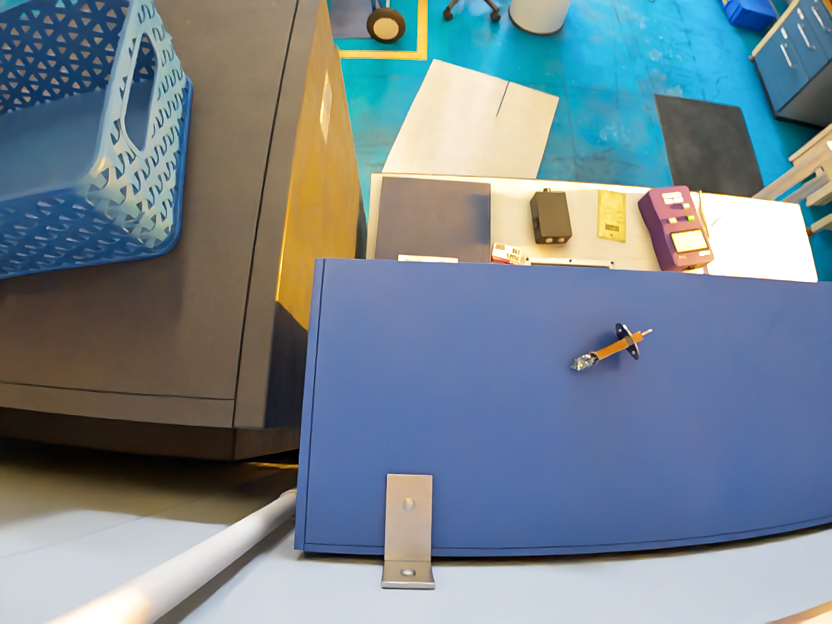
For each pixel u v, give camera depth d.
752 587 0.159
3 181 0.336
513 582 0.194
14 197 0.211
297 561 0.218
